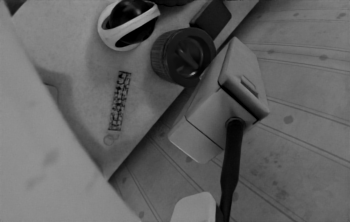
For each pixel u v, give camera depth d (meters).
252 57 0.252
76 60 0.324
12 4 0.747
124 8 0.238
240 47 0.244
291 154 0.222
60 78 0.319
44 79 0.305
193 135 0.161
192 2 0.394
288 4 0.411
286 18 0.385
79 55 0.324
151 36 0.376
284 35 0.358
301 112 0.244
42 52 0.291
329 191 0.166
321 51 0.274
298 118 0.243
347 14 0.270
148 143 0.437
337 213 0.147
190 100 0.196
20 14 0.253
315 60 0.274
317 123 0.220
